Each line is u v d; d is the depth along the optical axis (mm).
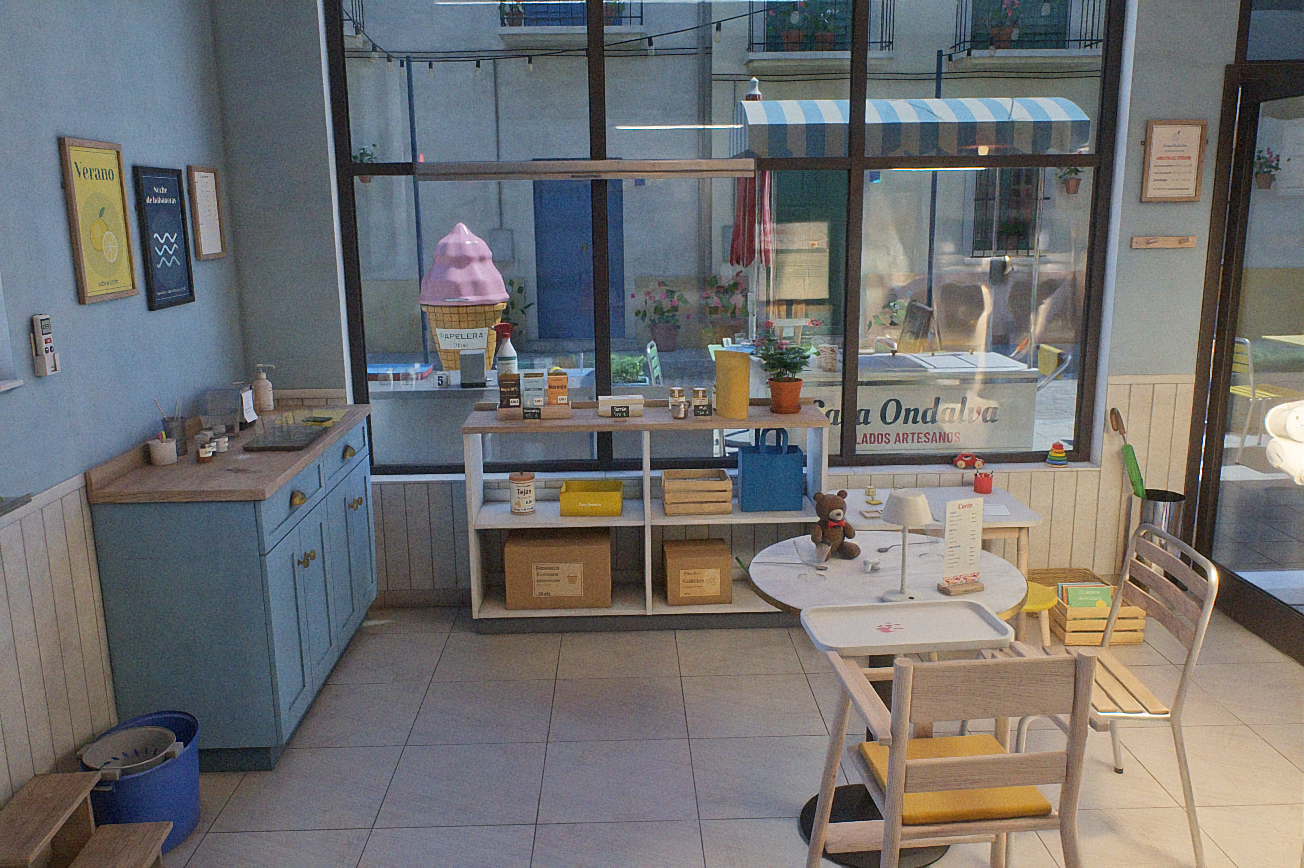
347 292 4290
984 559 2779
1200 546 4457
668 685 3720
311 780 3132
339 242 4208
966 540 2539
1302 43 4356
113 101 3172
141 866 2486
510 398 4102
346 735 3398
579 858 2740
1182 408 4376
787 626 4212
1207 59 4085
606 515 4138
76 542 2905
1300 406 2510
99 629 3022
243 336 4217
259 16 3963
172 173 3535
